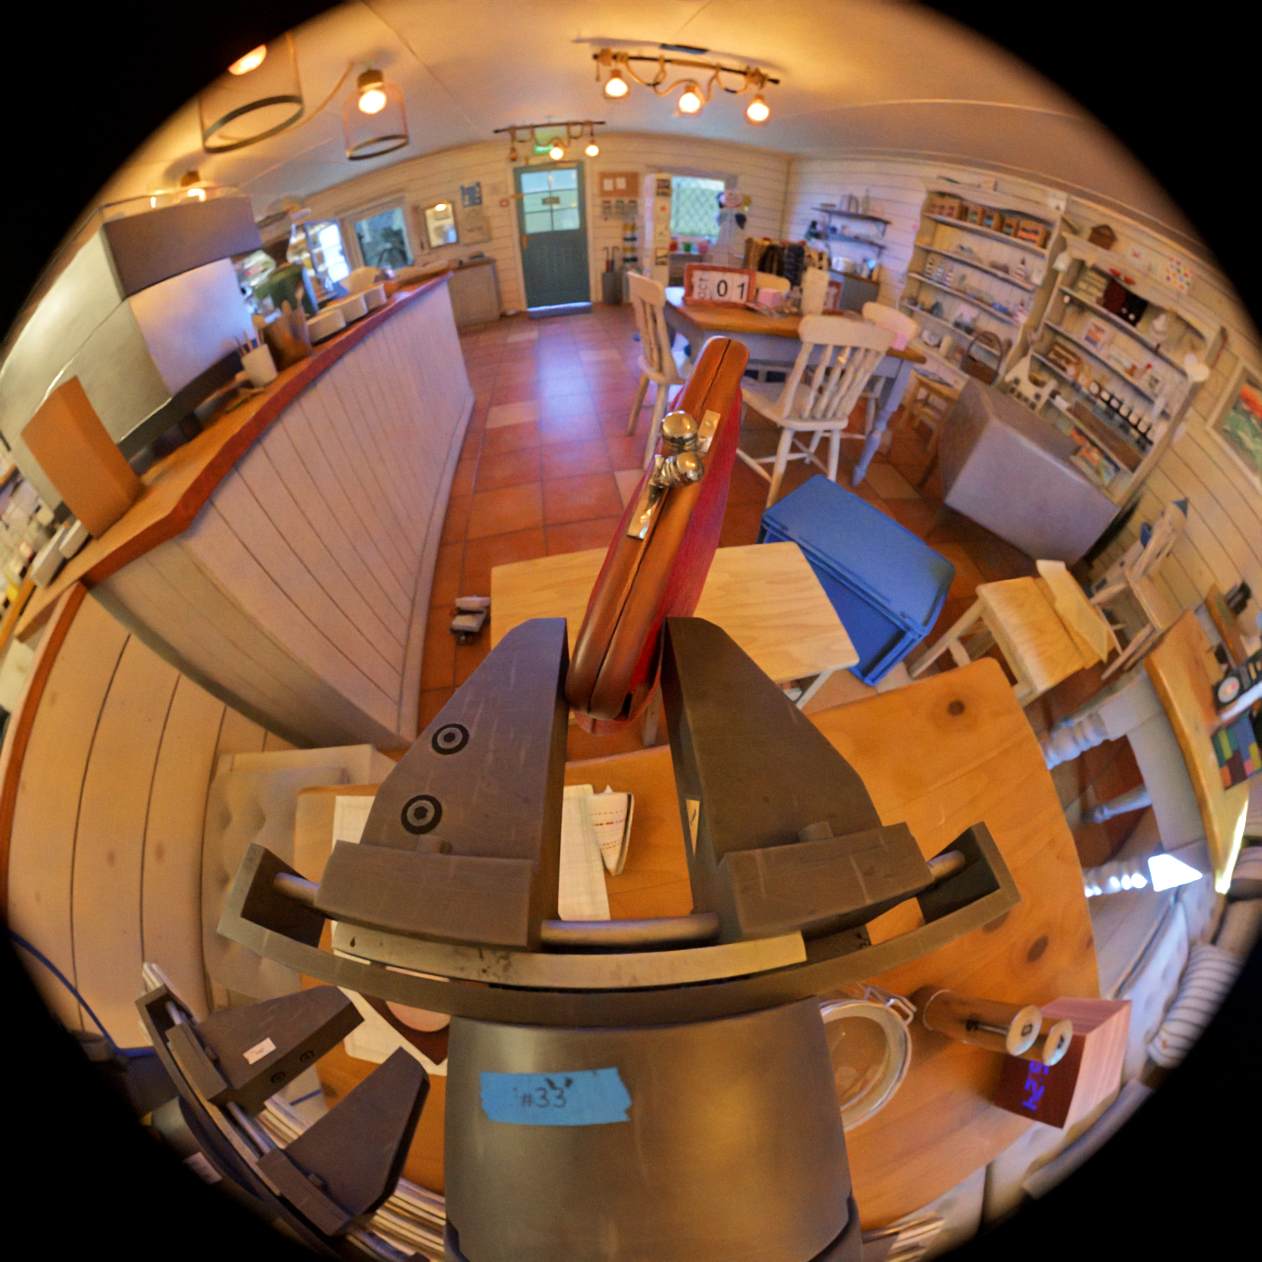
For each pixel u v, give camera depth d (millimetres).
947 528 1639
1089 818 766
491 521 1581
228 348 438
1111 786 838
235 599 448
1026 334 1326
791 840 60
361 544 903
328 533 746
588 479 1732
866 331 899
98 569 255
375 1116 52
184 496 295
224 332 409
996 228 1035
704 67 620
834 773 71
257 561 506
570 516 1586
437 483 1567
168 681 444
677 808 277
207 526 378
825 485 1230
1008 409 1156
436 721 79
